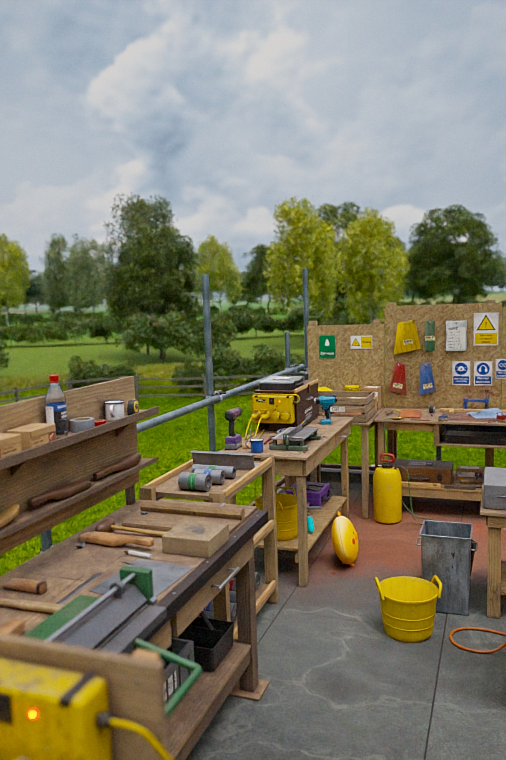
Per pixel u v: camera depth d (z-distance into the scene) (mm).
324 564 4505
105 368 30949
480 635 3500
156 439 20926
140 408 27368
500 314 5568
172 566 2409
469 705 2908
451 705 2912
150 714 1032
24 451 2241
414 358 5862
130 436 3129
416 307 5801
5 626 1896
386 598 3458
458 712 2862
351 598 3984
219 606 3217
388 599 3447
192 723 2458
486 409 5561
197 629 2922
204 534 2537
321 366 6169
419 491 5406
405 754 2616
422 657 3312
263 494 3886
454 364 5746
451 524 3913
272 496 3868
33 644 1099
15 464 2199
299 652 3396
